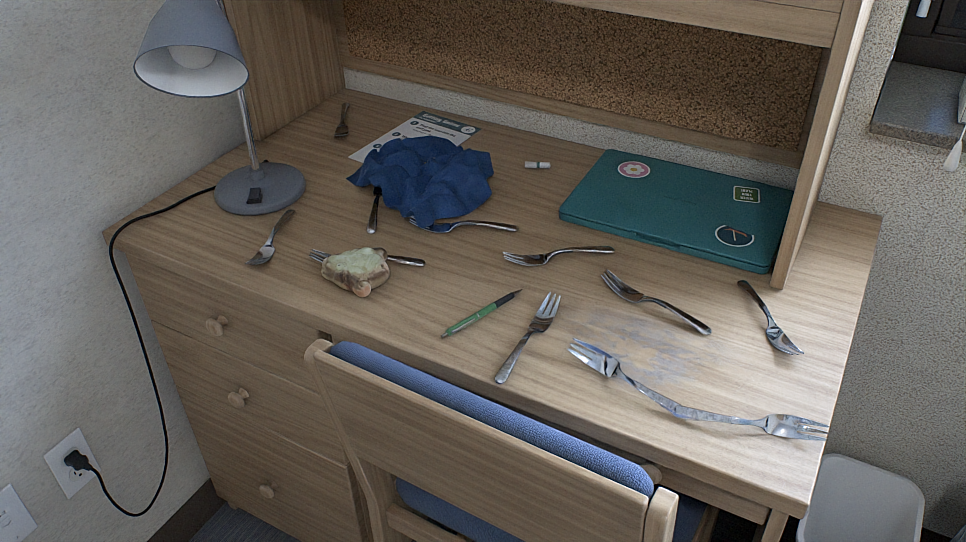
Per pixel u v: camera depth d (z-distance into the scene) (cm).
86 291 122.9
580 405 90.6
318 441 127.5
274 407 128.4
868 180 118.8
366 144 141.3
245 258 114.5
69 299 120.5
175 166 131.7
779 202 120.2
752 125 121.2
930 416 136.6
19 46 102.2
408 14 141.3
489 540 113.6
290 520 151.9
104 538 141.8
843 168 119.7
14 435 118.6
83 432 130.5
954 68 123.5
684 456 84.5
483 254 114.2
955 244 117.6
